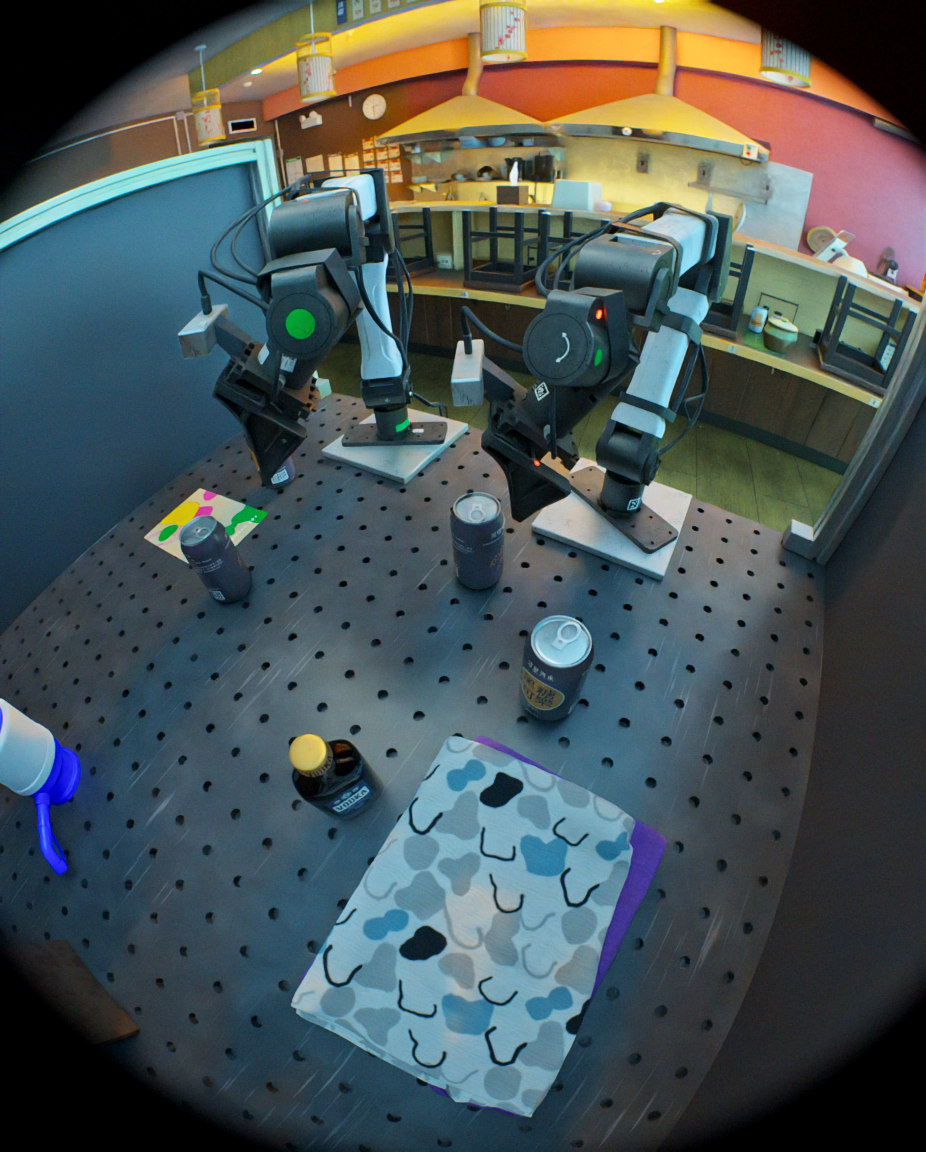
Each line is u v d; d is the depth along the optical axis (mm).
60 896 297
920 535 339
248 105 3205
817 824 334
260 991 279
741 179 2470
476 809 392
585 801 373
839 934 211
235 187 602
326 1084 223
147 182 437
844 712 386
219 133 1939
